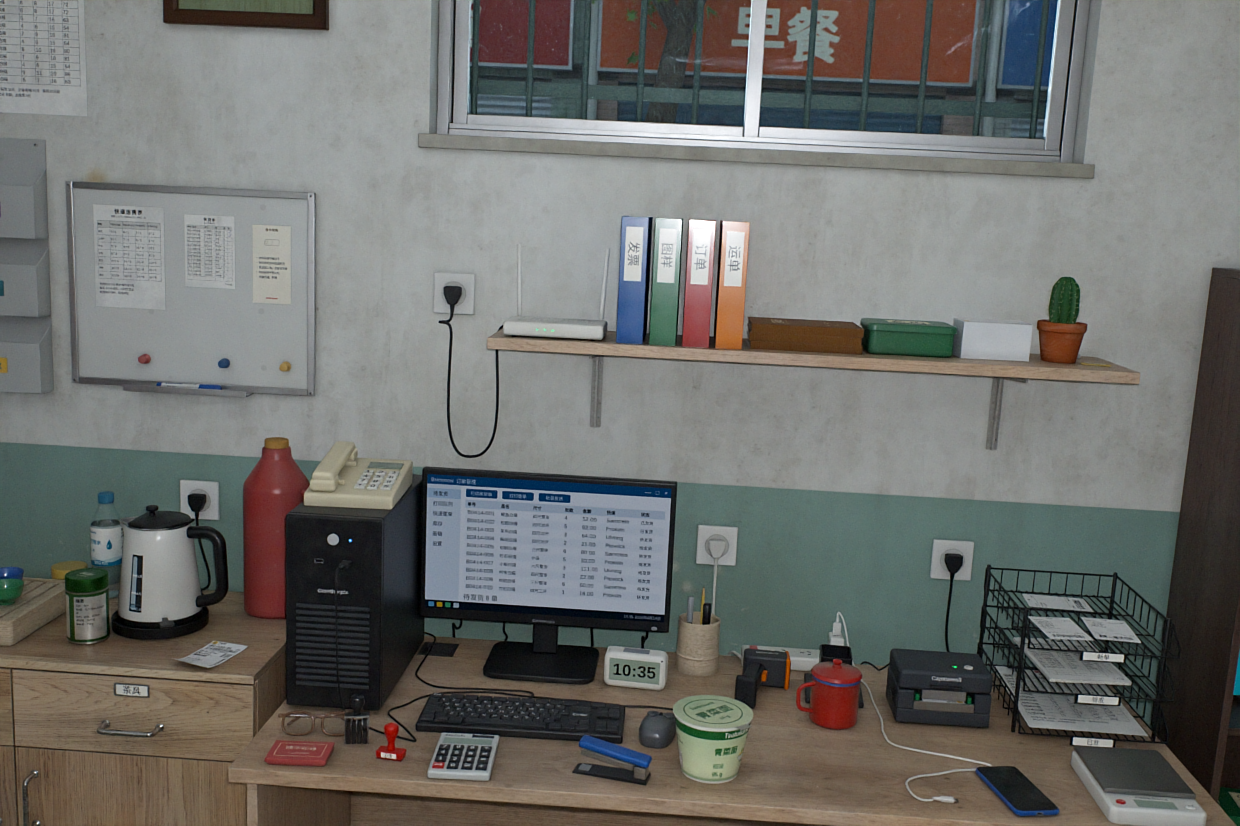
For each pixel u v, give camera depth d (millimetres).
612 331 2450
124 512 2587
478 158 2416
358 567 2085
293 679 2127
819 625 2542
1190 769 2336
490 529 2355
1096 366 2243
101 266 2489
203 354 2510
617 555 2350
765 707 2248
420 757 1980
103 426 2558
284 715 2036
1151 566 2480
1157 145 2338
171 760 2191
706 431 2486
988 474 2468
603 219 2423
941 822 1860
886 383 2448
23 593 2387
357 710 2005
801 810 1870
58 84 2438
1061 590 2499
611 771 1951
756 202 2400
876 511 2493
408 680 2293
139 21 2408
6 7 2417
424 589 2385
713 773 1931
